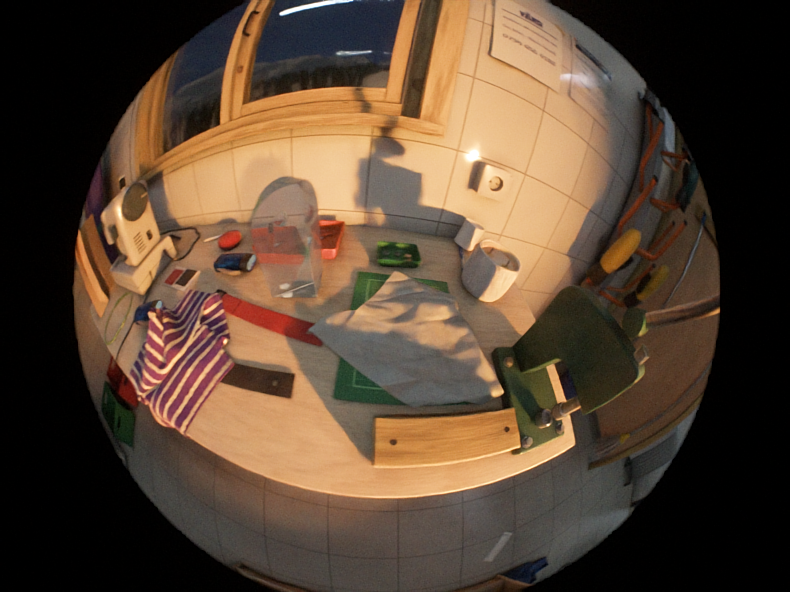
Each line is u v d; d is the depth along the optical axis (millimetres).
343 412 210
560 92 212
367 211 507
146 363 120
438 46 197
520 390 231
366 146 388
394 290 355
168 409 115
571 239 532
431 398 225
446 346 280
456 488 151
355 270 397
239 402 182
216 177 377
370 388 235
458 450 162
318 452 168
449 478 161
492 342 315
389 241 492
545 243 555
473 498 546
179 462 285
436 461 153
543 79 200
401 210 506
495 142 364
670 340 267
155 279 269
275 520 333
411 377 251
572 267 619
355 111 374
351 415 209
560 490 458
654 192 211
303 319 297
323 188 456
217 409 163
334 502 497
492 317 357
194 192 386
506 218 508
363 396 226
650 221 372
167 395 127
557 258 594
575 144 309
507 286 355
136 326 166
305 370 240
